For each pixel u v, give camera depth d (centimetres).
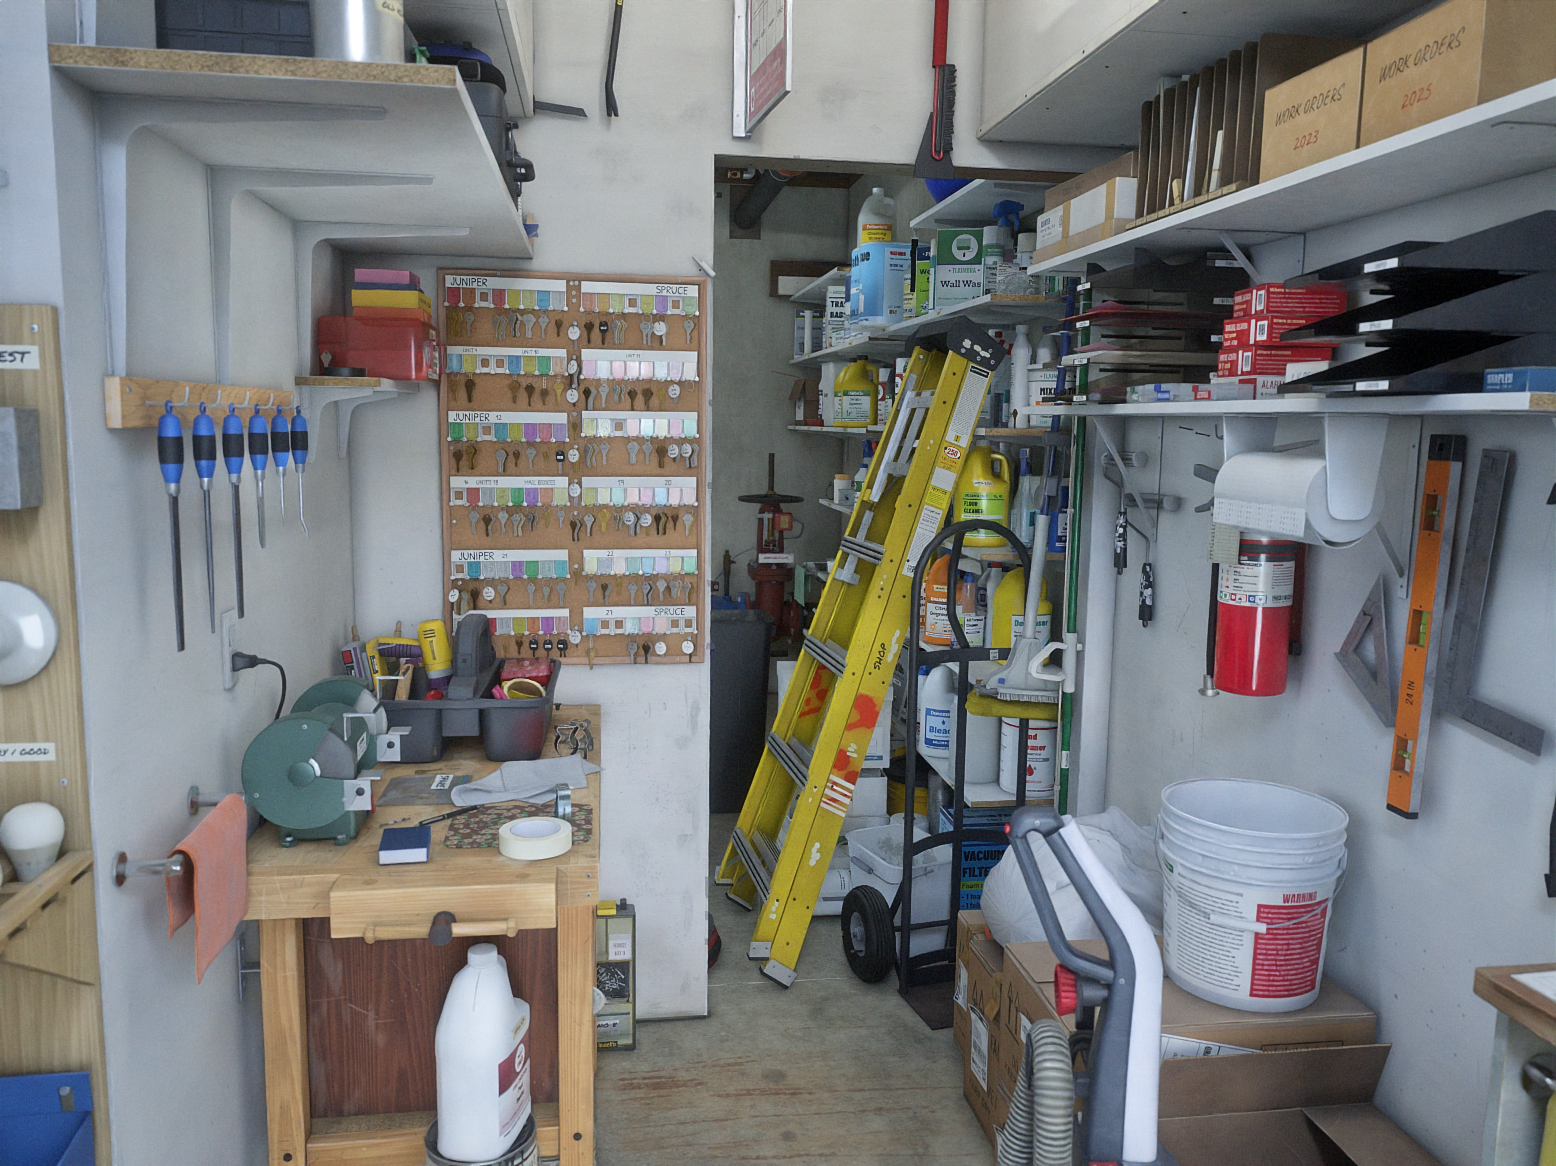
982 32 275.8
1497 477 168.6
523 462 272.7
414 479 270.6
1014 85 254.9
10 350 124.1
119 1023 139.7
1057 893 234.4
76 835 131.6
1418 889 187.9
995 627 338.1
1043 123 262.0
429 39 209.6
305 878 174.6
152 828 150.1
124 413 137.4
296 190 189.9
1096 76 226.2
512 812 203.0
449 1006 172.9
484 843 188.0
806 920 314.5
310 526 231.4
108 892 136.7
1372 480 172.9
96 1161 136.8
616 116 261.5
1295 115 177.8
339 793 180.4
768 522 601.8
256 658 181.5
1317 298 200.4
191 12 135.6
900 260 407.0
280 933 184.1
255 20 136.5
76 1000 134.0
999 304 312.2
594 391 271.9
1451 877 180.5
